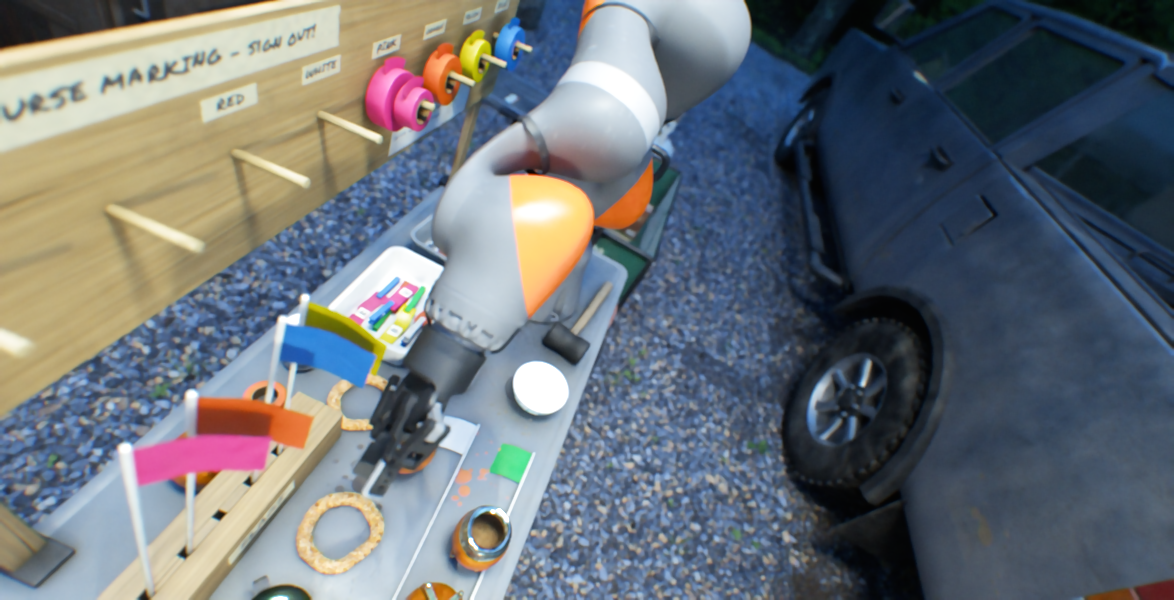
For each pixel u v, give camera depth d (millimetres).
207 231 565
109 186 427
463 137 1278
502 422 985
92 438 1289
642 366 2296
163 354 1449
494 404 1004
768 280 3344
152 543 592
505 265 474
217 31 445
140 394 1396
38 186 374
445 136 2861
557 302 1201
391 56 730
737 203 3950
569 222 491
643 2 586
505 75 3528
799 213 4360
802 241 4000
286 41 526
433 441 458
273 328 916
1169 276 1814
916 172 2432
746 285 3171
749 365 2642
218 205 560
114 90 389
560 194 493
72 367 490
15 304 405
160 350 1489
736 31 614
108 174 420
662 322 2577
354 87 684
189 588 580
